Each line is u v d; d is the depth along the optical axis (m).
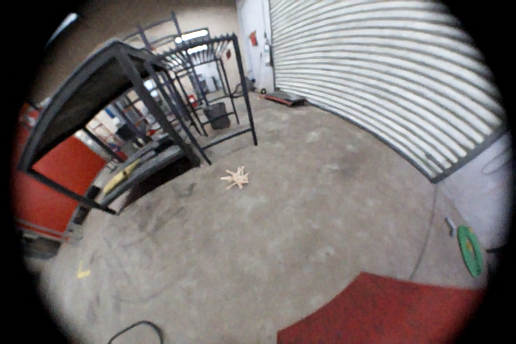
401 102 0.427
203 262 0.371
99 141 0.458
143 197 0.644
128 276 0.276
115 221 0.509
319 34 0.613
